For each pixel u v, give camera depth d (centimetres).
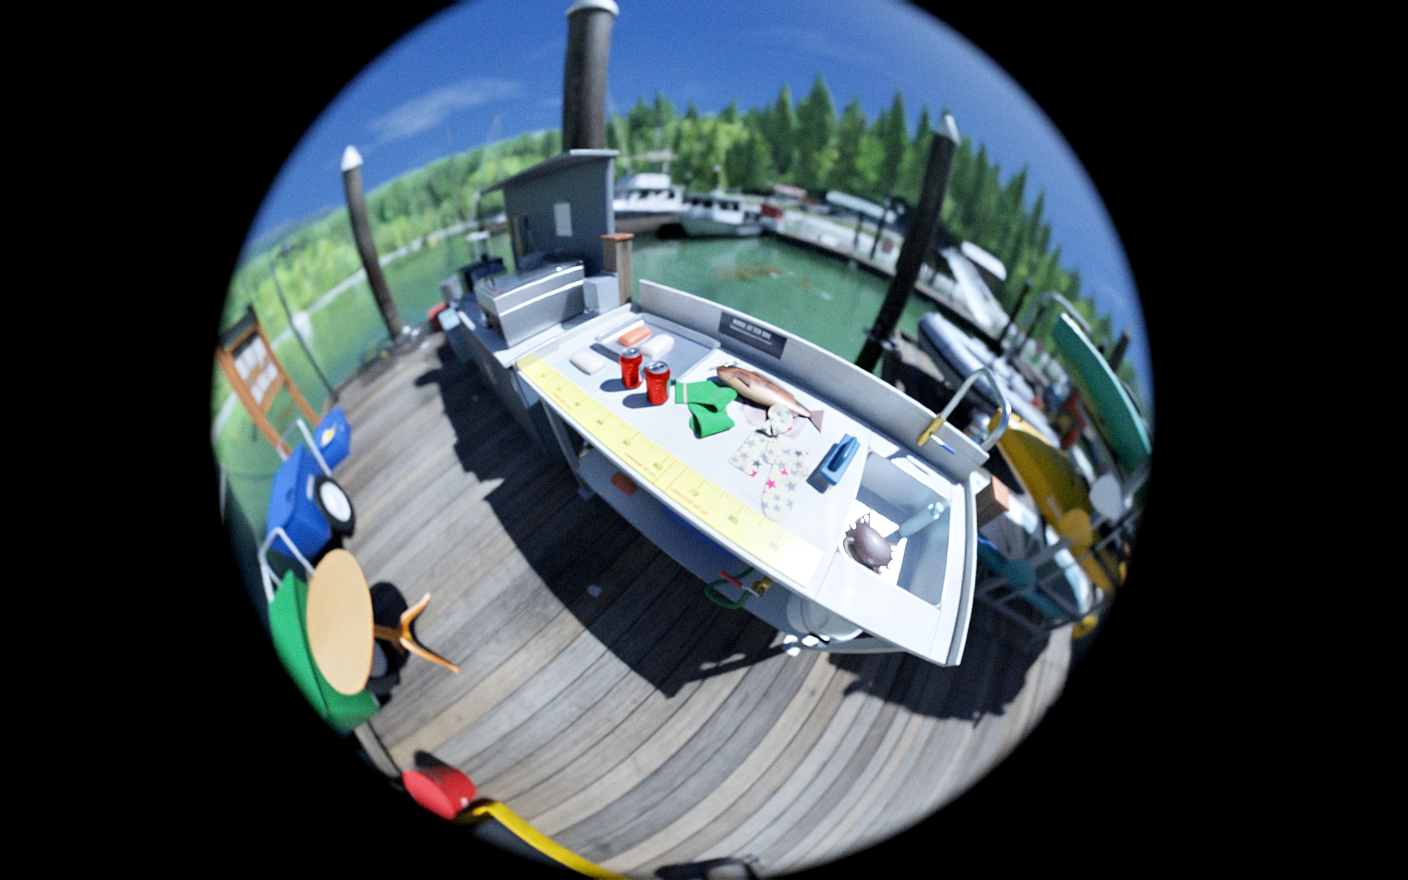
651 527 108.8
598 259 109.1
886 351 328.5
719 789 37.3
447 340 263.3
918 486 59.2
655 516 112.5
